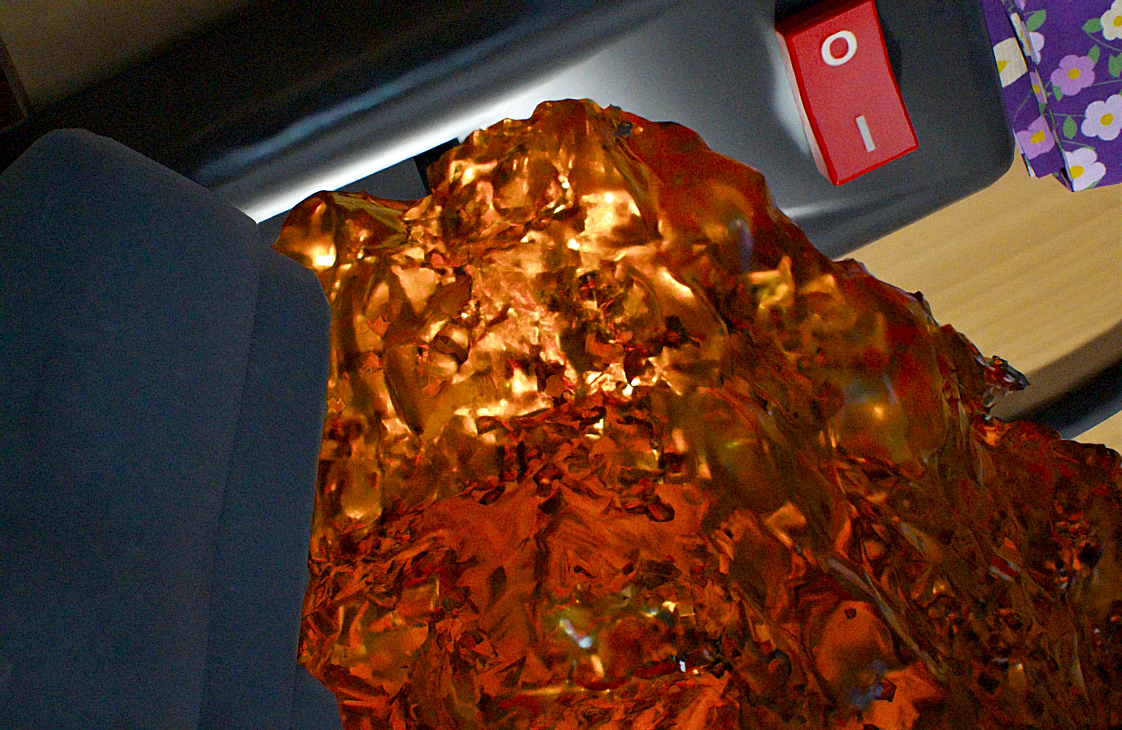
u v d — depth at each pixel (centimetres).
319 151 39.9
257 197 39.9
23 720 8.4
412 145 40.4
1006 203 48.4
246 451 9.9
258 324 10.4
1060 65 45.5
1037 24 45.1
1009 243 48.8
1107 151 46.5
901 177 43.4
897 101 42.1
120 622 8.9
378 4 41.0
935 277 48.6
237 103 40.0
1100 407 50.4
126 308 9.9
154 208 10.4
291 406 10.2
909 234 48.0
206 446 9.7
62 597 8.8
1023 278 49.2
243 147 39.6
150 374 9.8
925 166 43.4
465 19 40.2
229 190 39.7
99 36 41.6
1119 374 50.5
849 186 43.1
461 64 40.1
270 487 9.8
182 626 9.0
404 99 40.0
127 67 42.0
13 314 9.9
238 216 10.7
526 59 40.3
